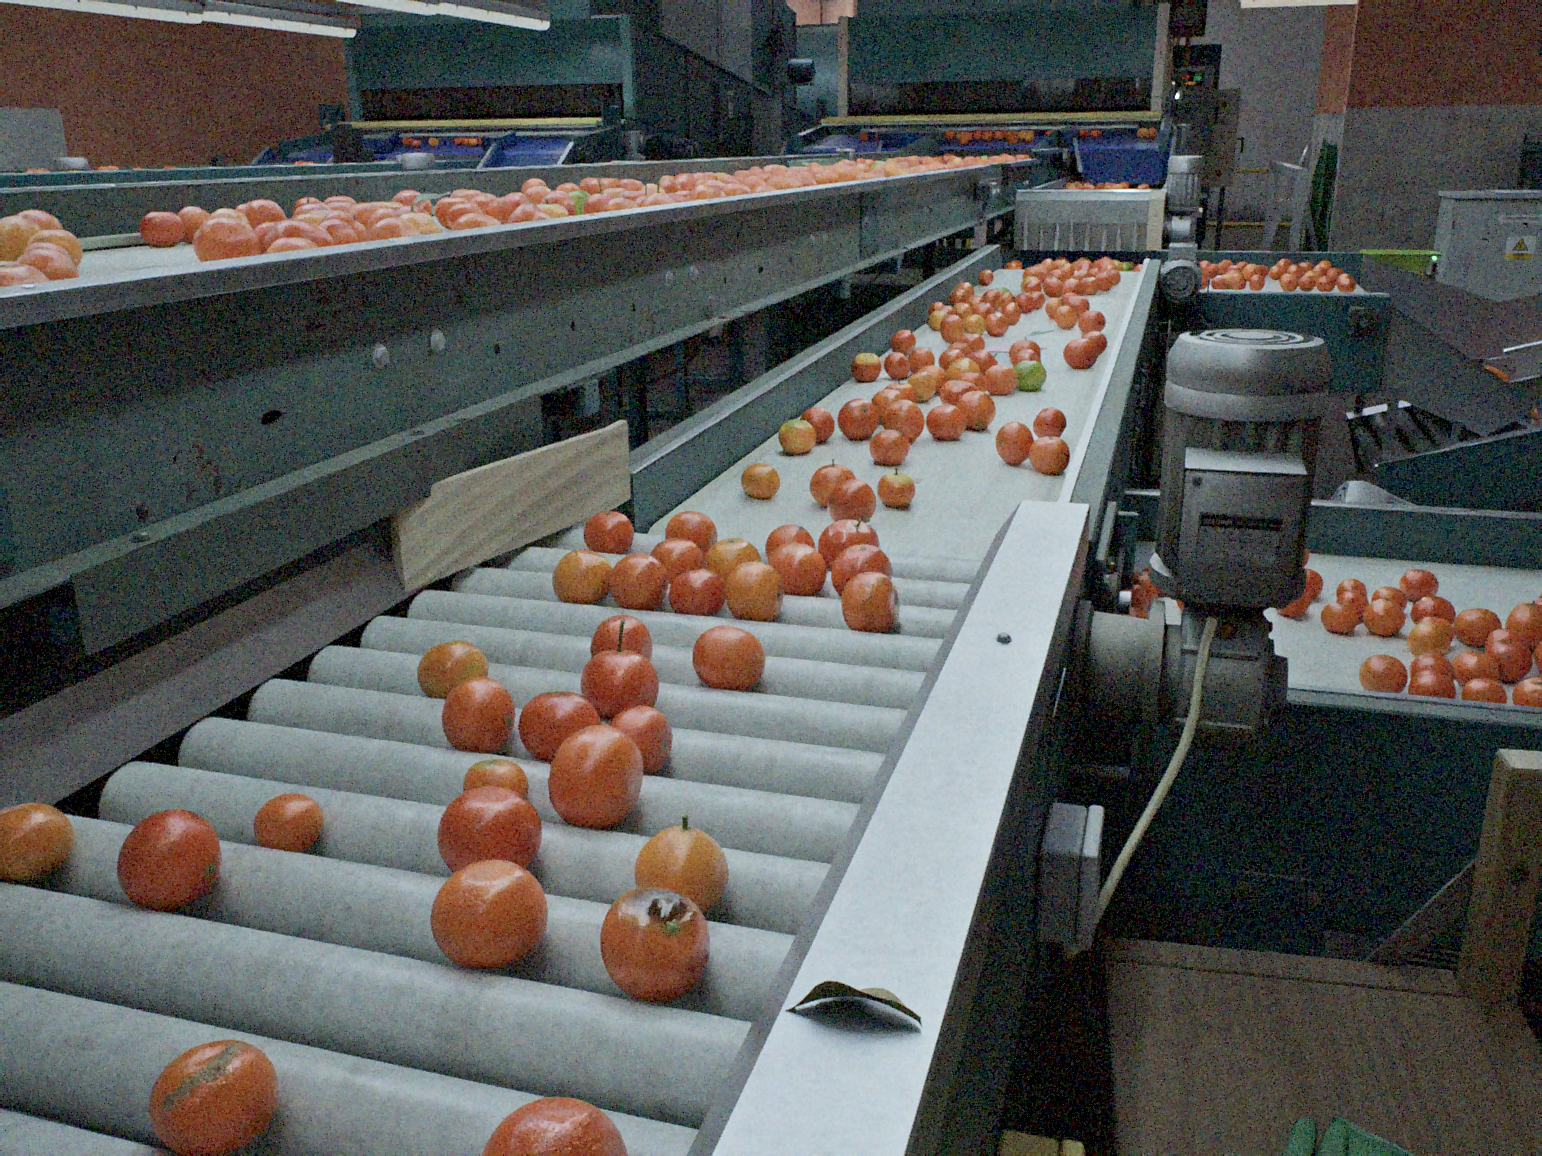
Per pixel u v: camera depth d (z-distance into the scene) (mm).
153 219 1710
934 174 3542
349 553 1175
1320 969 1249
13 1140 563
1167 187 5175
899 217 3342
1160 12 7496
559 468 1405
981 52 7850
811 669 1061
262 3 6918
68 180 4524
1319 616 2112
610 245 1672
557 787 816
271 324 1059
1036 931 1058
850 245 2875
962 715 873
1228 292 4305
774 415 2076
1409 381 4255
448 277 1309
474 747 929
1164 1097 1085
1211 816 1649
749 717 991
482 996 657
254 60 8896
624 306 1730
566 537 1437
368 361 1190
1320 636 2027
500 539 1336
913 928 637
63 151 7451
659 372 8318
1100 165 7073
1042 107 10701
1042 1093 1989
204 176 5146
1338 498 2535
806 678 1056
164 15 6245
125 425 919
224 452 1018
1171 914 2444
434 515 1246
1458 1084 1096
